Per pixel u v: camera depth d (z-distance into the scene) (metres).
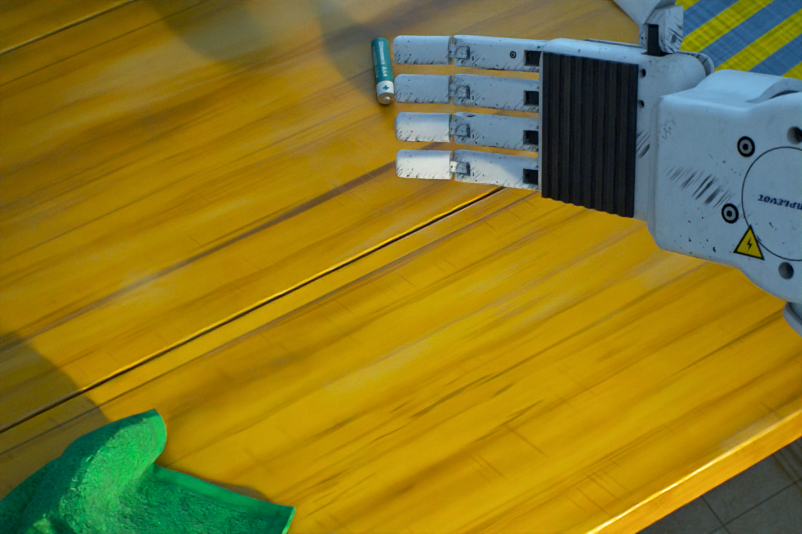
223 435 0.702
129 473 0.668
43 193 0.782
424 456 0.696
